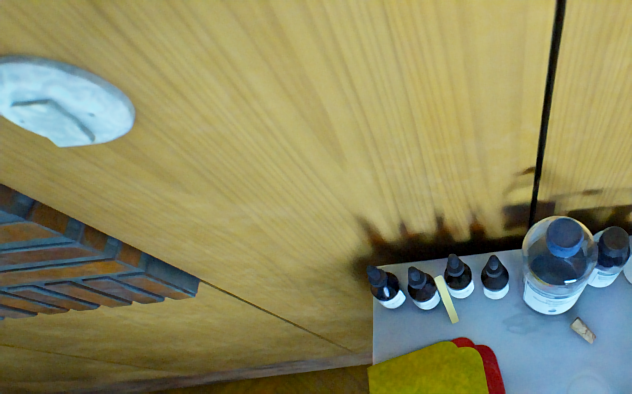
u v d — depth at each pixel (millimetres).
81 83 274
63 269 479
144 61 276
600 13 286
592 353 530
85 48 263
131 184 391
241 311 766
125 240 483
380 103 337
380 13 266
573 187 501
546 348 534
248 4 250
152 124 327
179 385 1275
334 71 302
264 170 397
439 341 539
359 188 445
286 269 616
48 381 1091
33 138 325
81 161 355
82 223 443
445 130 377
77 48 262
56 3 236
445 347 528
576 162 452
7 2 233
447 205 502
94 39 258
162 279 547
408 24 276
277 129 349
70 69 271
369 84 317
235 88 305
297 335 974
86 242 444
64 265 474
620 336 539
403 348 536
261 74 297
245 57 283
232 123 336
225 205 443
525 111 367
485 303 560
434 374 505
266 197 438
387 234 553
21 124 287
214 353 1034
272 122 341
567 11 282
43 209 402
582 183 495
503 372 522
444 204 499
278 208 461
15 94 265
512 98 350
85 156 350
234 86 304
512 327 546
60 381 1108
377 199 470
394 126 363
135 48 267
